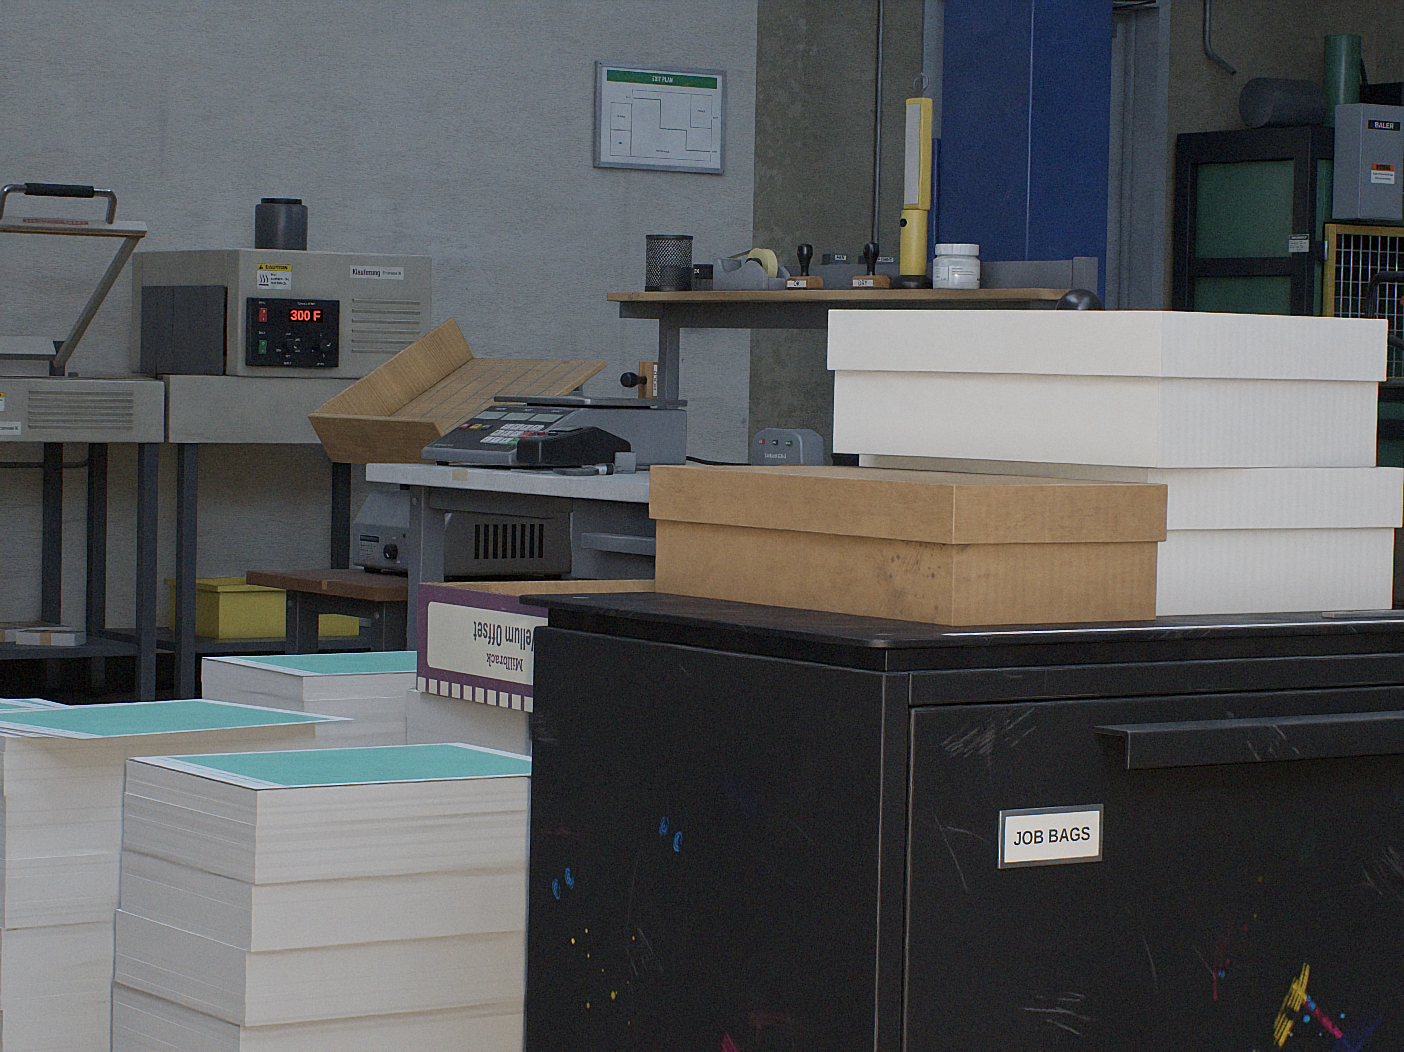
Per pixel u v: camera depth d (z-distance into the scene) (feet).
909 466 8.654
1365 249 38.354
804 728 7.349
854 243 37.061
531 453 18.866
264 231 31.668
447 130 34.316
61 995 10.527
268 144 33.264
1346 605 8.323
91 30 32.227
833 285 19.523
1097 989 7.480
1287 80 38.707
